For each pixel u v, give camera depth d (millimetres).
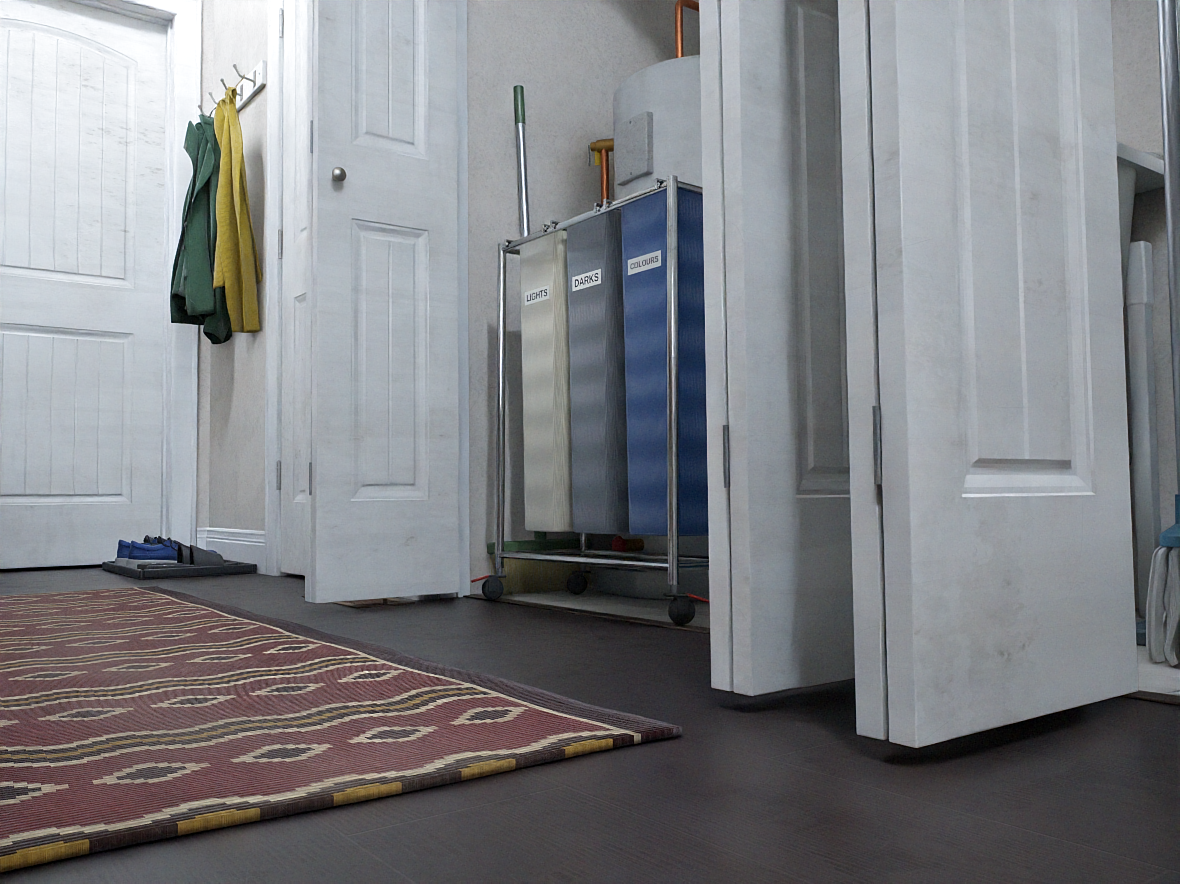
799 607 1115
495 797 787
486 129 2522
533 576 2540
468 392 2394
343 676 1285
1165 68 1378
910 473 856
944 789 794
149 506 3654
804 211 1165
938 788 796
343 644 1548
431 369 2251
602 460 2018
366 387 2162
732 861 644
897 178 872
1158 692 1165
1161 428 1953
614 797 783
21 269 3451
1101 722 1015
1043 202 1015
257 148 3343
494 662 1425
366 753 894
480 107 2514
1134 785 798
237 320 3270
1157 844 665
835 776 833
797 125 1168
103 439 3577
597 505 2028
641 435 1921
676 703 1132
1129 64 2019
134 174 3683
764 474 1093
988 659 909
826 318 1175
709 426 1129
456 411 2283
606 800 775
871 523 886
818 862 640
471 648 1559
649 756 904
